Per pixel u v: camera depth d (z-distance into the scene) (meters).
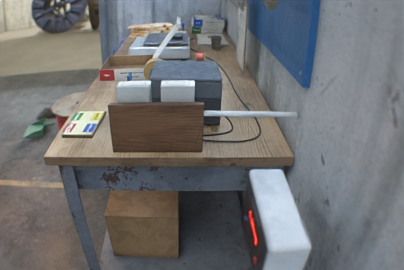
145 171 1.027
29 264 1.505
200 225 1.589
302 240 0.527
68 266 1.534
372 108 0.500
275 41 1.032
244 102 1.252
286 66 0.926
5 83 4.011
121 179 1.040
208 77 0.985
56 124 2.909
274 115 0.881
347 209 0.590
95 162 0.907
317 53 0.734
